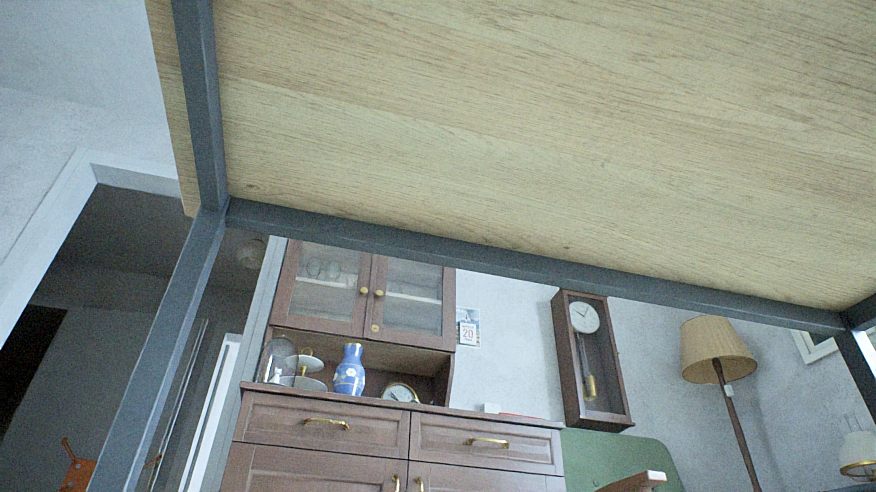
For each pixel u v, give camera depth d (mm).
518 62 500
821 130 552
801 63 490
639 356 2640
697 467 2356
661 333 2768
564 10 457
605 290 754
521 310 2618
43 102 2605
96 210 3346
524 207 667
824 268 750
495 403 2284
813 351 2200
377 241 686
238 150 605
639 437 2229
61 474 2965
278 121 568
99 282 3809
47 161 2414
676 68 499
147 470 3036
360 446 1582
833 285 784
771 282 783
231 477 1444
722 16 457
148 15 475
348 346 1815
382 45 491
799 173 603
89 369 3338
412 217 691
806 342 2238
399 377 2216
